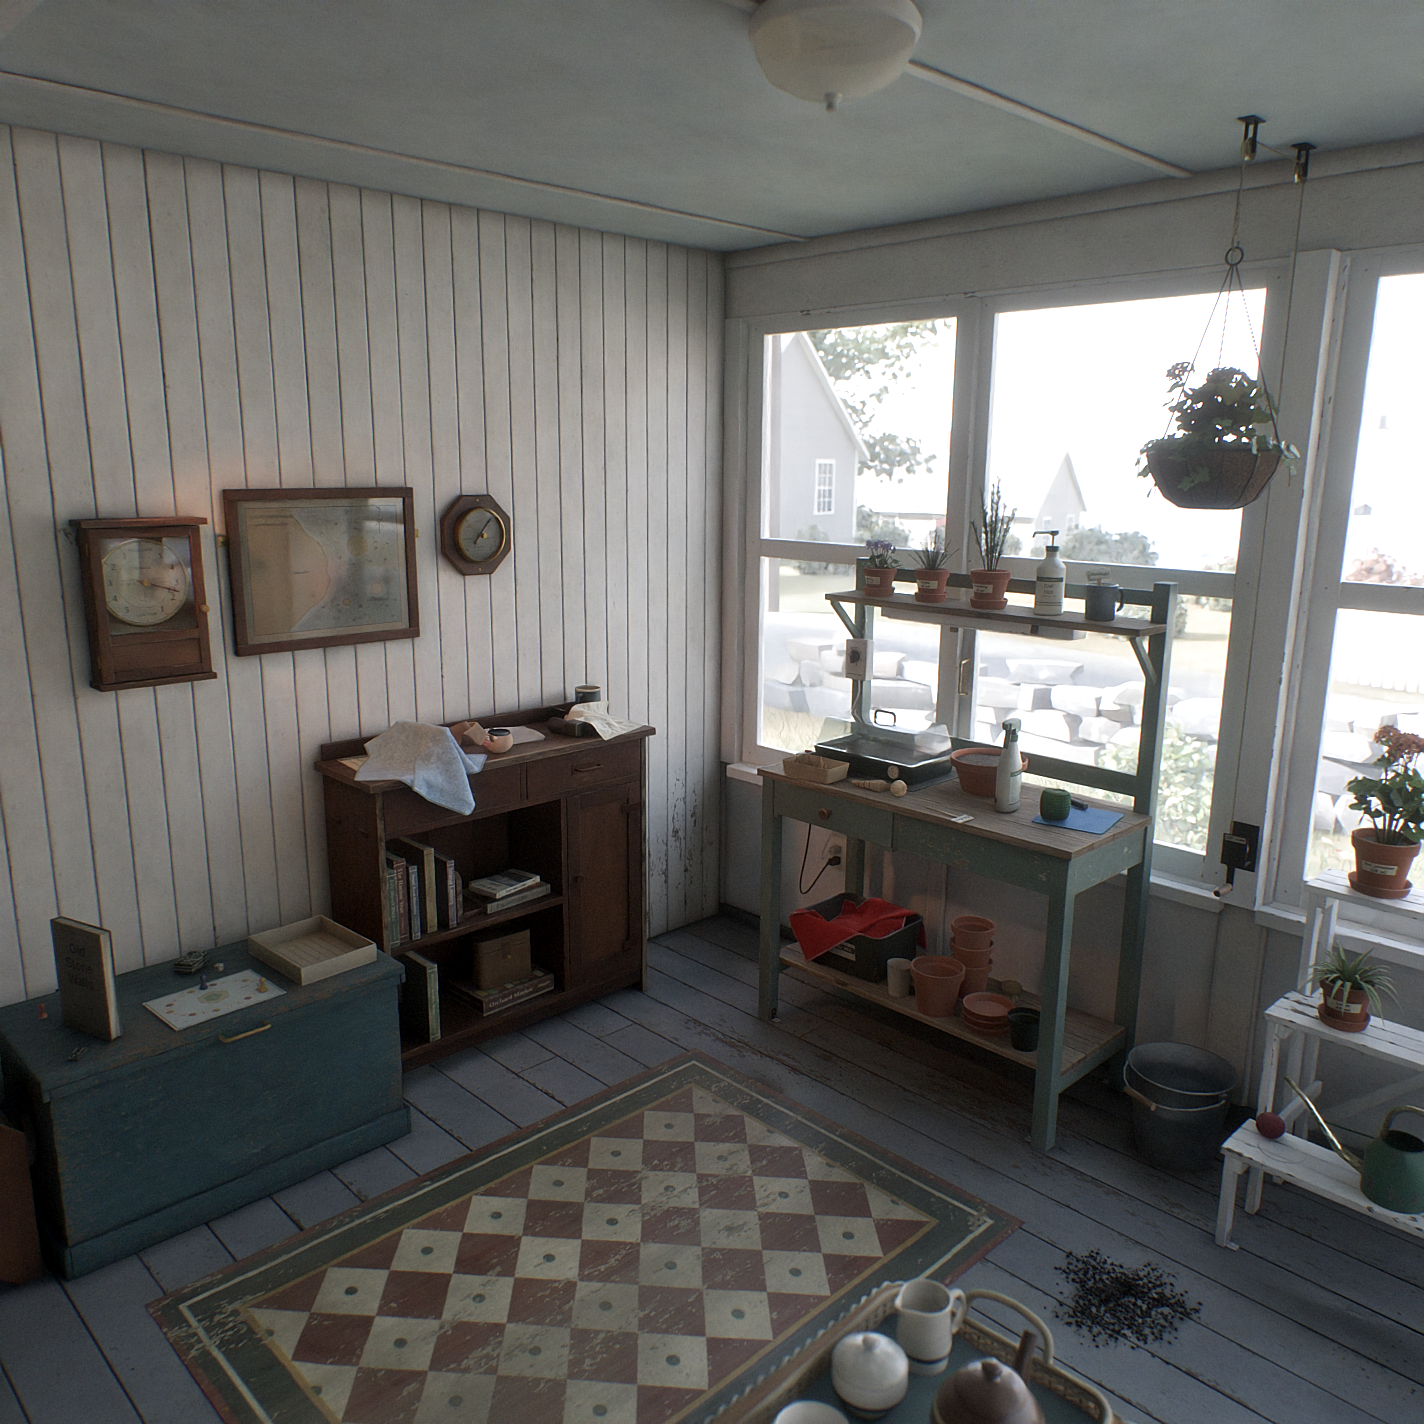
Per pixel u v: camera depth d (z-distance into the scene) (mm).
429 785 3040
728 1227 2614
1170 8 1763
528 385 3449
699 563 4054
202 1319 2322
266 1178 2702
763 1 1751
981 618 3119
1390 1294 2425
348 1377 2179
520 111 2318
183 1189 2578
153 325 2708
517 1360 2224
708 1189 2749
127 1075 2450
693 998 3725
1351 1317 2358
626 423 3730
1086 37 1888
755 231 3486
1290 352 2652
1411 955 2655
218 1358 2222
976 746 3396
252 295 2854
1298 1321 2345
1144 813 3019
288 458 2982
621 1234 2587
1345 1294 2423
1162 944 3156
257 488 2939
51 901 2758
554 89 2177
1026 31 1864
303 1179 2772
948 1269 2484
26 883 2713
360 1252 2521
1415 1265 2512
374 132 2482
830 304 3626
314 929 3051
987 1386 1295
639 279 3671
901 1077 3259
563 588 3661
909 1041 3462
